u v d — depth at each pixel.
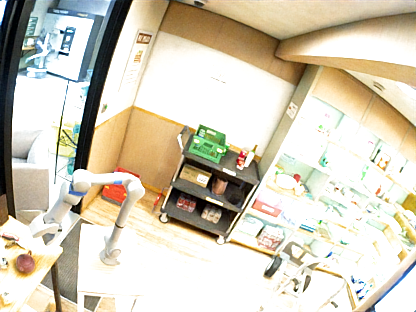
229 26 2.219
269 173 2.410
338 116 2.421
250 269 2.606
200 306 1.996
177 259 2.394
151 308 1.819
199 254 2.559
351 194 2.599
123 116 2.576
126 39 1.749
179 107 2.695
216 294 2.169
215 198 2.541
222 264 2.542
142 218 2.715
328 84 1.944
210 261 2.523
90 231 1.289
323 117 2.124
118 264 1.181
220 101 2.601
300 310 2.254
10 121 0.907
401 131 1.954
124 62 1.948
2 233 0.914
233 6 1.552
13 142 1.888
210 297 2.117
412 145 1.981
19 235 0.977
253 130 2.683
